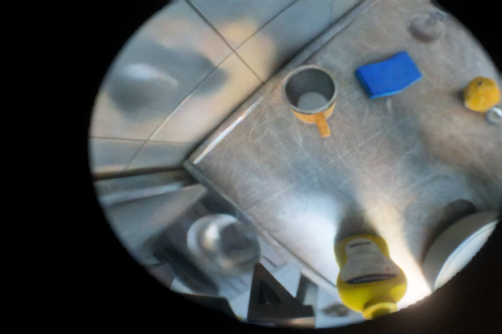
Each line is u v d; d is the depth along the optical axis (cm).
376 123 33.6
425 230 31.8
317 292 33.6
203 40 19.3
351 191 33.6
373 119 33.6
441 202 31.7
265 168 35.6
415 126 32.8
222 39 21.3
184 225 62.9
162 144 28.9
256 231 34.5
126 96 17.4
